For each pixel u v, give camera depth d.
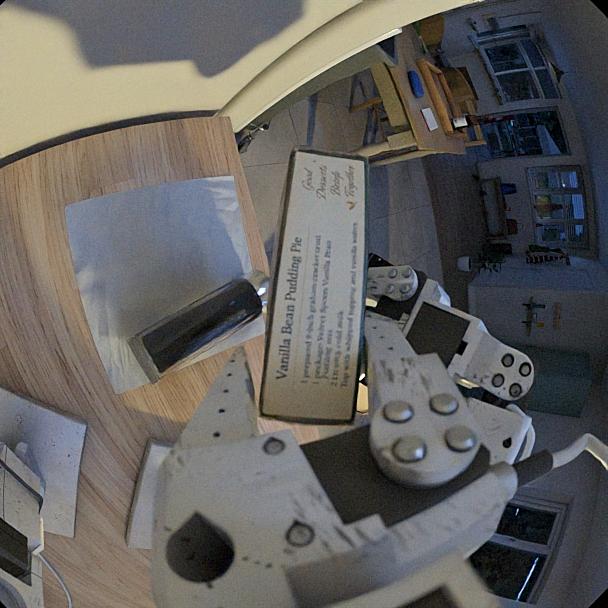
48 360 0.173
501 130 6.714
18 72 0.057
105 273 0.208
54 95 0.104
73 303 0.190
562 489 1.367
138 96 0.171
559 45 1.267
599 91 0.922
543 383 2.334
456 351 0.114
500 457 0.084
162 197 0.236
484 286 3.372
